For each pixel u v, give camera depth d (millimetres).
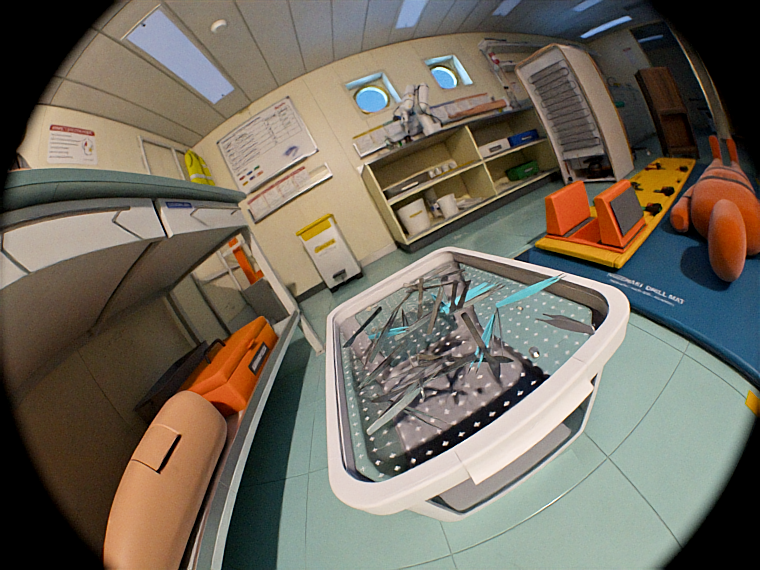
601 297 223
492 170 2202
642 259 458
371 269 2084
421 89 1493
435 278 577
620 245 487
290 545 298
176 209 457
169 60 567
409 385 304
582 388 165
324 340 1226
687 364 190
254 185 1874
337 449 227
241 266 1795
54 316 145
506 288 406
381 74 1833
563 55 778
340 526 331
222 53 845
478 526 245
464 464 154
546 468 275
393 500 150
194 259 825
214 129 1688
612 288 209
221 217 696
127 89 481
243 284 1883
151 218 354
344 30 1230
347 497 165
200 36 567
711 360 133
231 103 1490
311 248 1863
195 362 689
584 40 1536
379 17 1171
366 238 2251
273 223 2079
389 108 1914
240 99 1518
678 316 255
